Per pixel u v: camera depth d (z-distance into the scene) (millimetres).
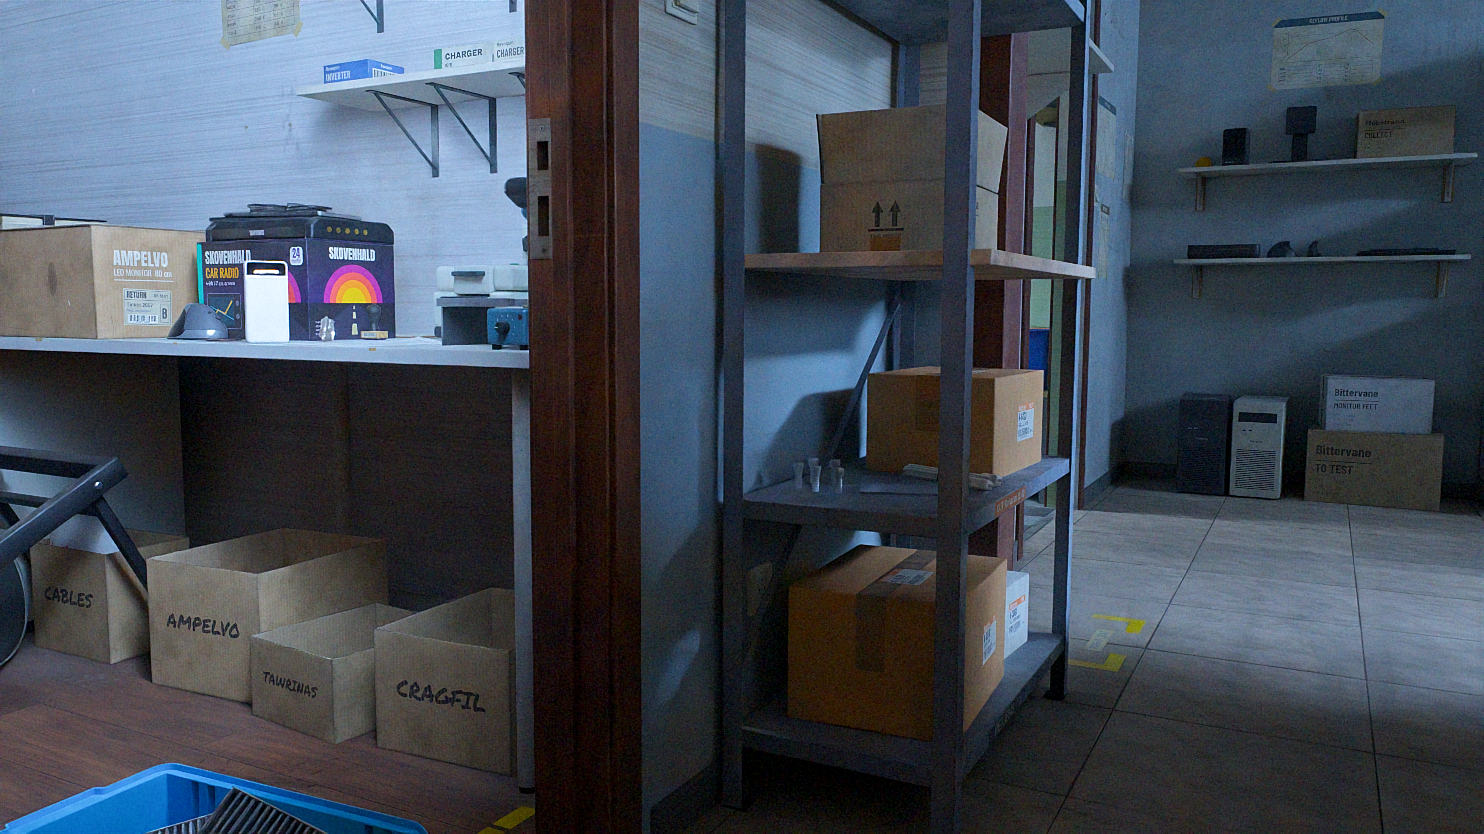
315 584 2321
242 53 2964
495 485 2668
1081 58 2175
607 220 1445
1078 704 2238
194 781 1465
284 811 1262
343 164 2821
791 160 1929
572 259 1467
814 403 2067
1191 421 4761
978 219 1761
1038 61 3062
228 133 3016
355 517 2905
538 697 1560
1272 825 1716
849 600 1744
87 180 3329
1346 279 4839
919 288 2414
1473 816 1749
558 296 1471
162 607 2302
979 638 1807
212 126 3044
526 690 1796
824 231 1737
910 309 2384
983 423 1909
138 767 1915
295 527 3018
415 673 1951
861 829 1698
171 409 3000
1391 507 4471
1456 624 2819
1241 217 5016
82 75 3299
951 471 1546
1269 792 1834
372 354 1823
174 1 3076
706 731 1756
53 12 3341
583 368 1476
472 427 2688
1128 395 5311
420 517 2794
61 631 2537
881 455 2014
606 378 1461
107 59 3237
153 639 2323
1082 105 2182
